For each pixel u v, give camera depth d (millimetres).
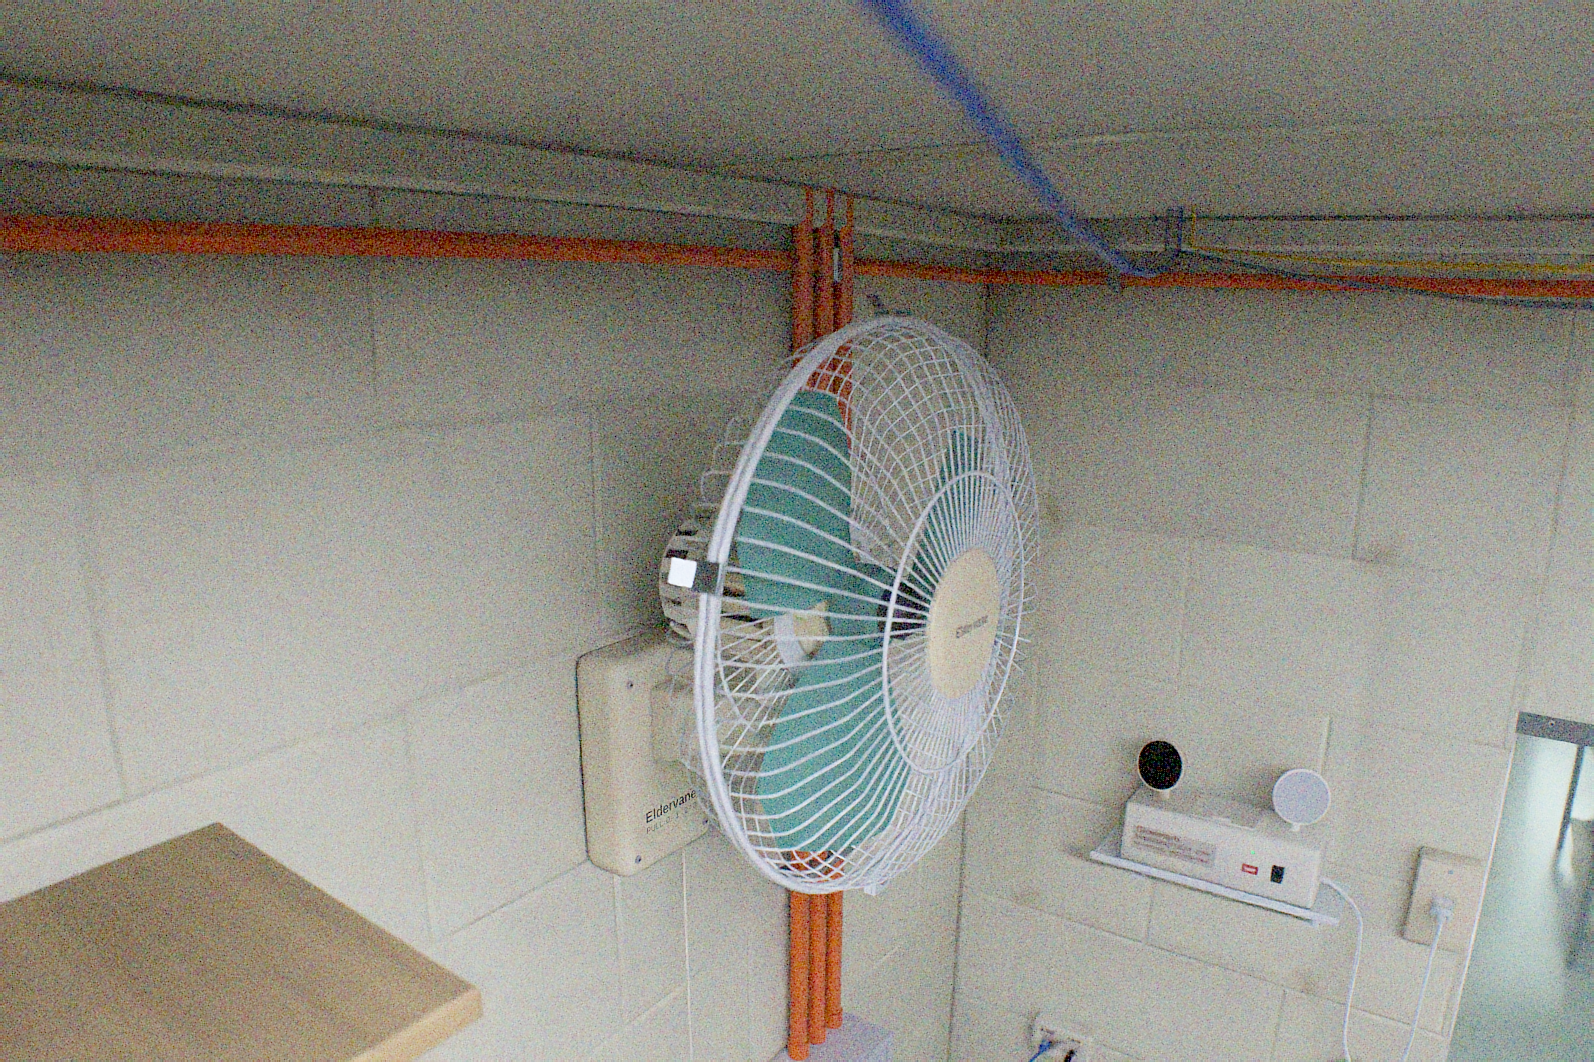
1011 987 1607
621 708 850
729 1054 1150
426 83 524
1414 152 680
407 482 714
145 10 374
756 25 430
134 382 552
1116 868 1461
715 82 543
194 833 608
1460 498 1117
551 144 739
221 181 574
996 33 437
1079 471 1385
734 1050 1158
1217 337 1245
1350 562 1204
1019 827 1543
